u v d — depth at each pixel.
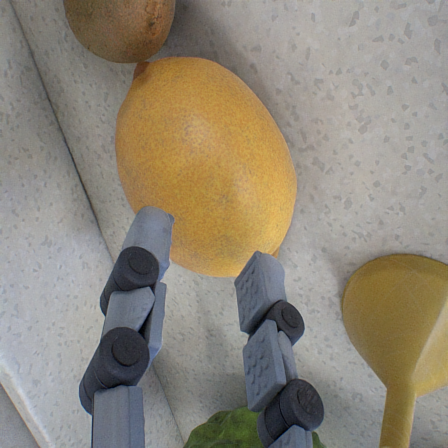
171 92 0.157
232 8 0.186
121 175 0.173
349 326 0.222
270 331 0.131
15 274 0.249
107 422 0.091
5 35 0.240
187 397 0.365
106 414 0.093
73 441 0.290
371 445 0.281
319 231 0.220
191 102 0.155
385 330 0.195
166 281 0.301
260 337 0.133
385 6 0.158
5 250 0.244
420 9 0.154
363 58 0.170
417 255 0.200
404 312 0.192
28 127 0.254
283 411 0.118
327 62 0.178
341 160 0.196
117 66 0.231
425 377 0.185
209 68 0.166
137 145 0.160
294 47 0.181
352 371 0.257
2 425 0.291
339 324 0.244
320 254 0.226
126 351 0.099
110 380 0.096
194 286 0.289
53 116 0.270
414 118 0.172
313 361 0.269
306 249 0.229
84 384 0.103
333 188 0.204
